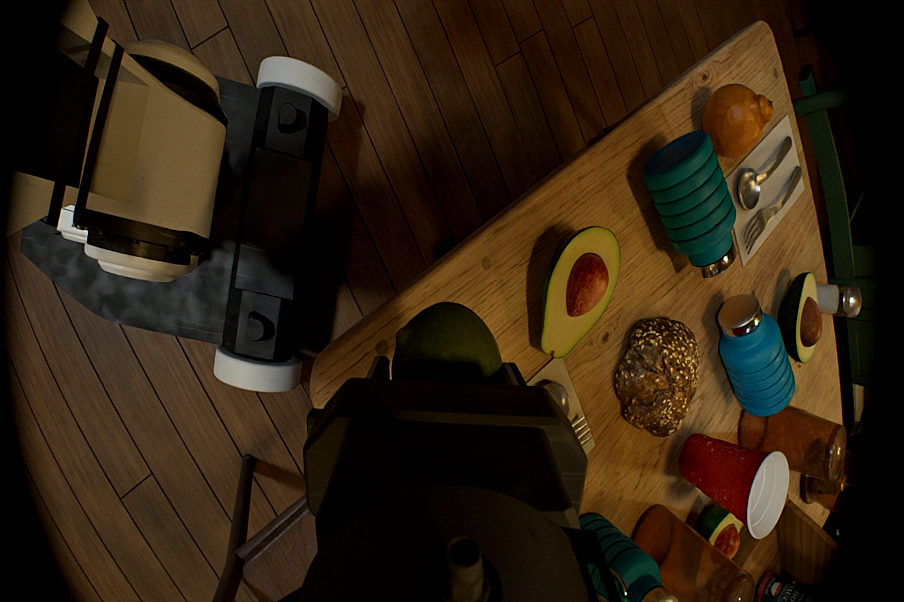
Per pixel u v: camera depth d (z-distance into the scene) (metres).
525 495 0.121
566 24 1.239
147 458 0.927
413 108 1.098
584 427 0.411
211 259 0.809
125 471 0.910
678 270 0.457
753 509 0.411
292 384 0.891
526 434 0.149
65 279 0.714
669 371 0.406
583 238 0.358
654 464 0.461
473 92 1.151
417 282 0.360
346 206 1.055
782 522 0.537
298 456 1.049
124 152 0.306
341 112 1.038
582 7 1.256
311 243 1.032
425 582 0.075
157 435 0.933
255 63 0.963
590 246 0.362
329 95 0.867
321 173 1.031
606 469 0.437
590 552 0.100
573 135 1.266
